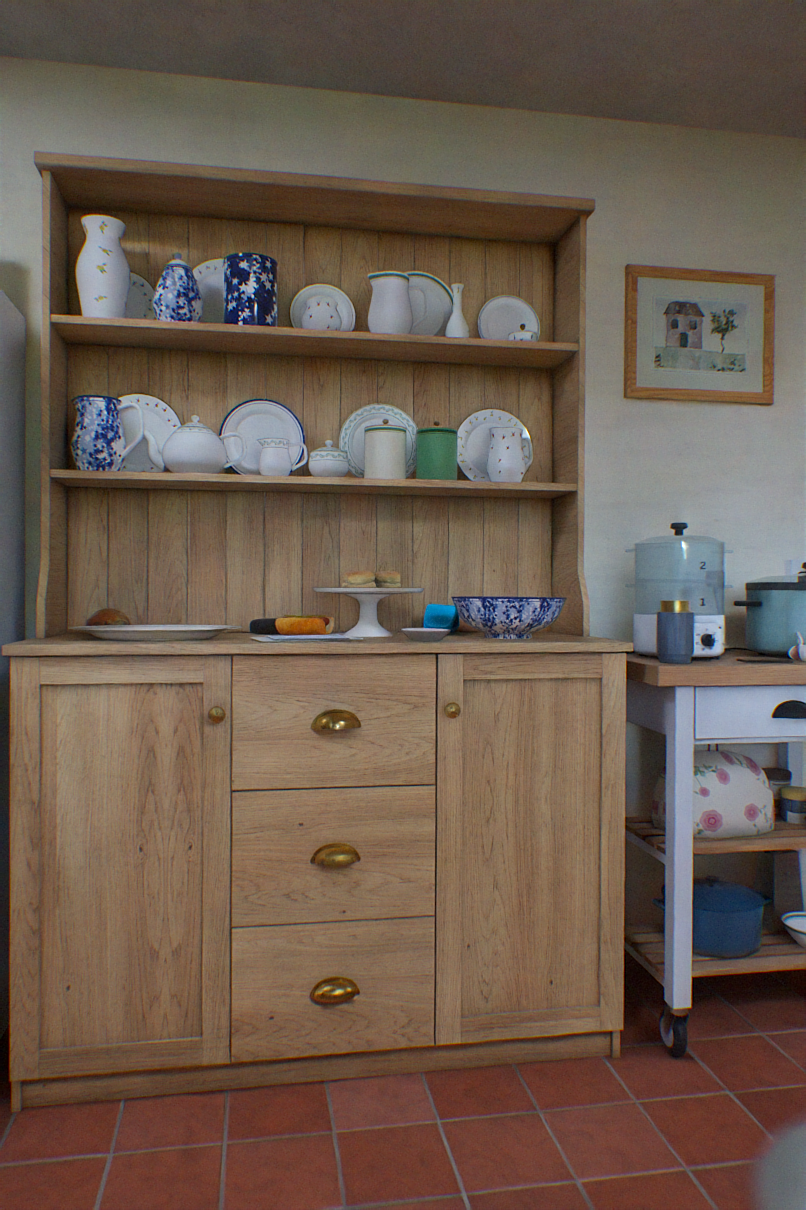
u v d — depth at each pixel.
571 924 1.889
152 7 1.912
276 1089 1.793
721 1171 1.549
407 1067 1.855
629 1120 1.695
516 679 1.863
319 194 2.027
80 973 1.717
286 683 1.772
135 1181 1.513
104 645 1.700
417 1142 1.623
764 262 2.433
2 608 1.914
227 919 1.757
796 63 2.101
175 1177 1.524
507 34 1.998
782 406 2.447
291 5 1.903
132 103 2.144
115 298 1.982
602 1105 1.747
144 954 1.738
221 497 2.170
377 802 1.806
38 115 2.107
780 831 2.089
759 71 2.134
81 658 1.705
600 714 1.895
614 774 1.894
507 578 2.296
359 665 1.797
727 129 2.402
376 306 2.087
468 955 1.850
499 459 2.143
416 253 2.248
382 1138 1.635
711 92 2.225
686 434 2.399
